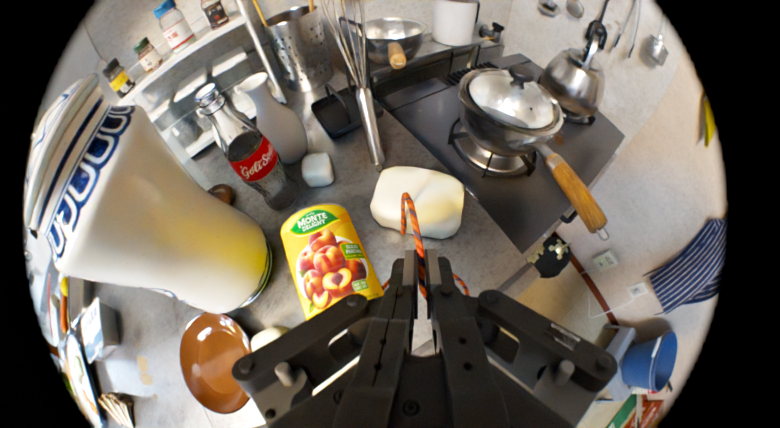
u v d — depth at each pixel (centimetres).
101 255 7.2
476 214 26.8
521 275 22.6
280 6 34.8
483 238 25.4
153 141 10.4
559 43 52.6
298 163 33.4
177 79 33.8
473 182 38.1
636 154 46.8
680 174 30.5
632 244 59.7
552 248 85.1
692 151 22.3
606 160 37.6
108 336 19.6
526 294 96.1
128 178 8.2
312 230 19.6
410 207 13.7
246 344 20.9
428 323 22.0
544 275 91.8
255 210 30.4
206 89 25.2
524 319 6.6
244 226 21.6
